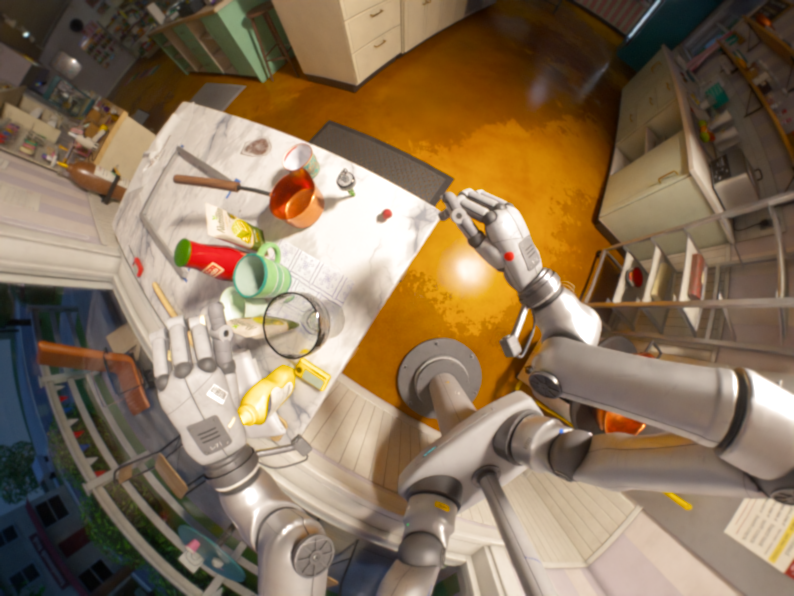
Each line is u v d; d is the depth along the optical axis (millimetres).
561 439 322
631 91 1066
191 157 458
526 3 1479
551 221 1315
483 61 1383
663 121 708
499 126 1346
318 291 456
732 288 403
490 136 1341
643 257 1116
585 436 293
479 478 447
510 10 1454
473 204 239
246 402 292
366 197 466
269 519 123
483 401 1272
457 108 1352
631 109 1040
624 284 994
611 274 1300
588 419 690
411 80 1367
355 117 1350
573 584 296
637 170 869
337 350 453
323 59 1067
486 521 609
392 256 460
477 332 1289
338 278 457
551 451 327
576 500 711
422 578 211
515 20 1438
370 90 1363
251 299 393
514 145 1339
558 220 1316
